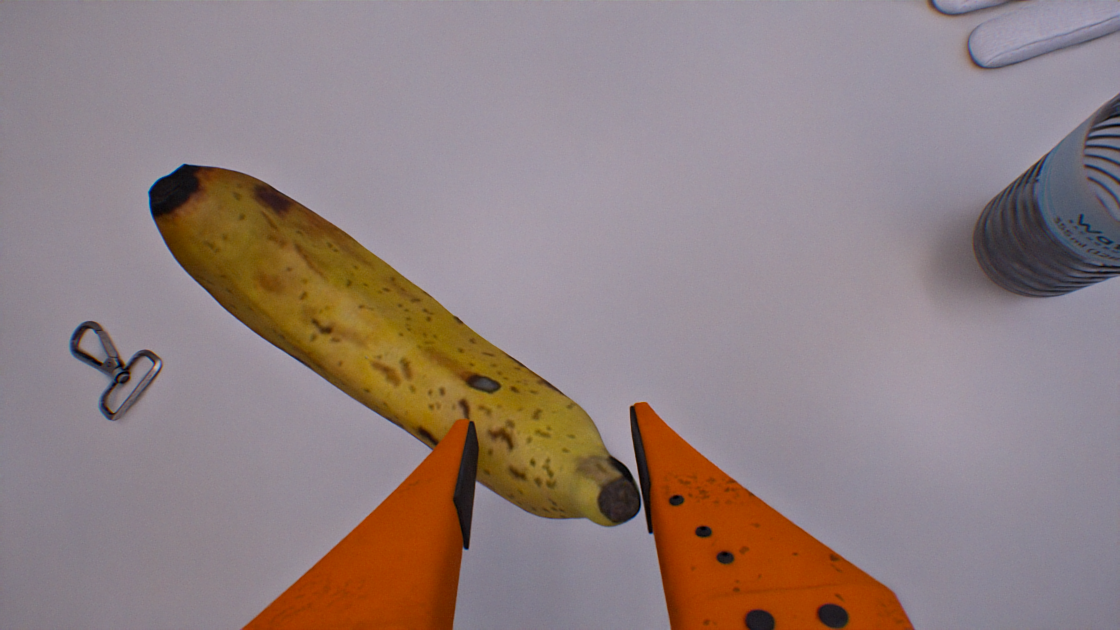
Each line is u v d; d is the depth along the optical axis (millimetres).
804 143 377
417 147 437
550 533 388
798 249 372
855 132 371
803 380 363
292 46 471
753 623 111
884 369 354
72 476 476
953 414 344
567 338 398
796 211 374
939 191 357
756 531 130
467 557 398
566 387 395
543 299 405
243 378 450
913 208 359
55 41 528
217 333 459
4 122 531
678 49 401
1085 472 327
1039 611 325
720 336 377
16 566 479
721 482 146
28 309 503
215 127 479
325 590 129
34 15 536
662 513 140
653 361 384
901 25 371
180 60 494
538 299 405
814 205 372
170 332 469
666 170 395
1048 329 337
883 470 349
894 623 109
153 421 464
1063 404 332
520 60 426
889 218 362
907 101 366
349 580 130
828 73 378
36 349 497
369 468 420
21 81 532
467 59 436
